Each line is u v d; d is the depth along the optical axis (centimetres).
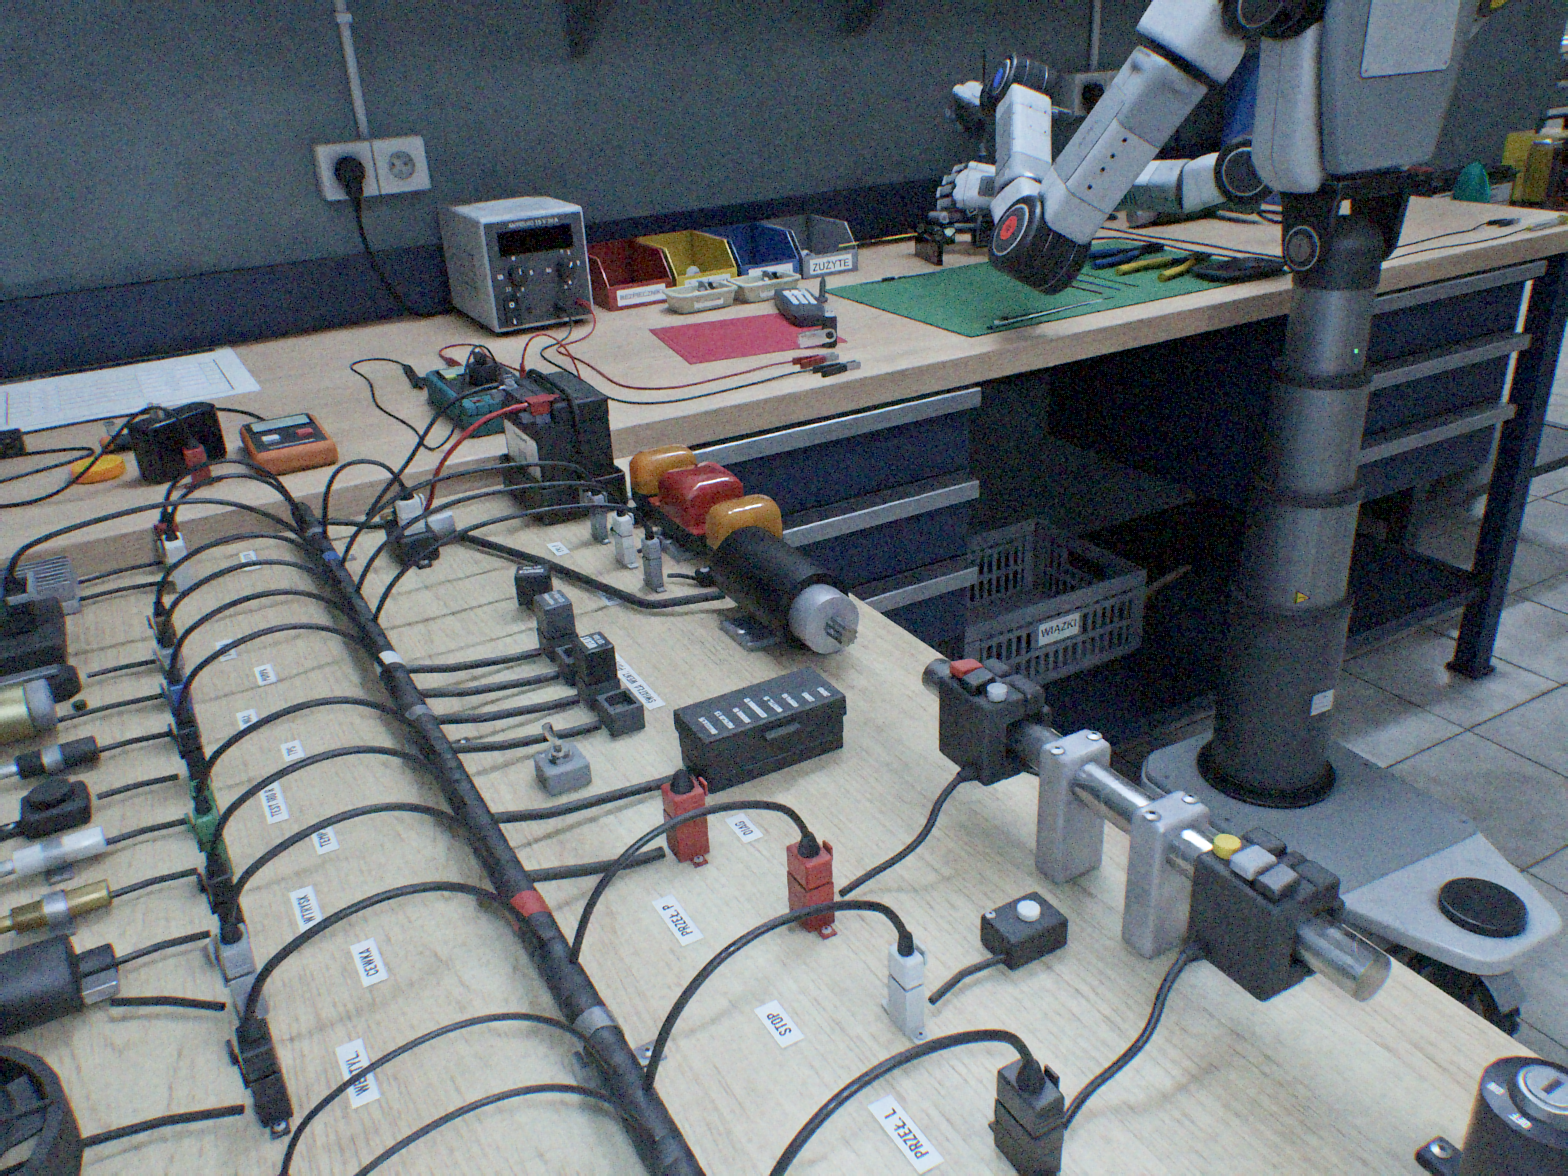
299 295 180.2
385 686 81.8
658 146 202.4
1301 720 171.9
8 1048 52.6
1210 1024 54.8
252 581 104.8
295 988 59.9
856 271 202.4
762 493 148.2
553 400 109.9
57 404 152.2
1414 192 263.1
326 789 75.5
